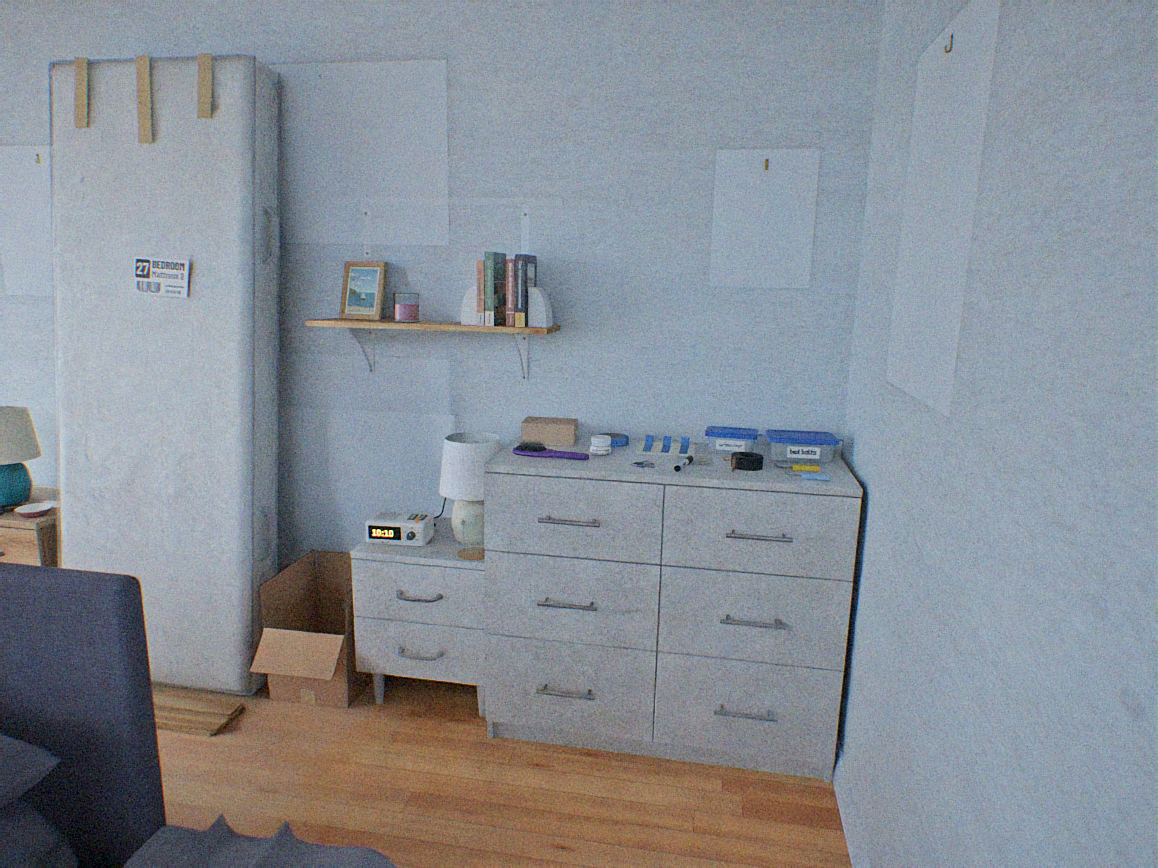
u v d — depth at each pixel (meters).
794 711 2.034
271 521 2.421
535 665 2.146
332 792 1.999
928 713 1.317
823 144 2.164
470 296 2.279
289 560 2.764
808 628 1.980
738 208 2.239
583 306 2.382
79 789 1.220
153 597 2.425
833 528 1.915
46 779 1.228
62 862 1.077
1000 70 1.147
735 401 2.357
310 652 2.313
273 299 2.415
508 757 2.160
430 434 2.563
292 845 1.129
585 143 2.281
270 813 1.916
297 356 2.593
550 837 1.855
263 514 2.429
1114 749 0.731
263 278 2.356
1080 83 0.882
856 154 2.154
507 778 2.070
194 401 2.342
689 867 1.770
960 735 1.153
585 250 2.345
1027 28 1.051
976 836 1.066
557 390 2.453
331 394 2.599
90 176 2.345
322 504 2.691
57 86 2.342
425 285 2.460
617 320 2.372
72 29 2.498
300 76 2.394
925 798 1.306
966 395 1.216
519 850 1.811
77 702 1.183
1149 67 0.739
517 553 2.087
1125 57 0.785
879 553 1.753
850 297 2.235
